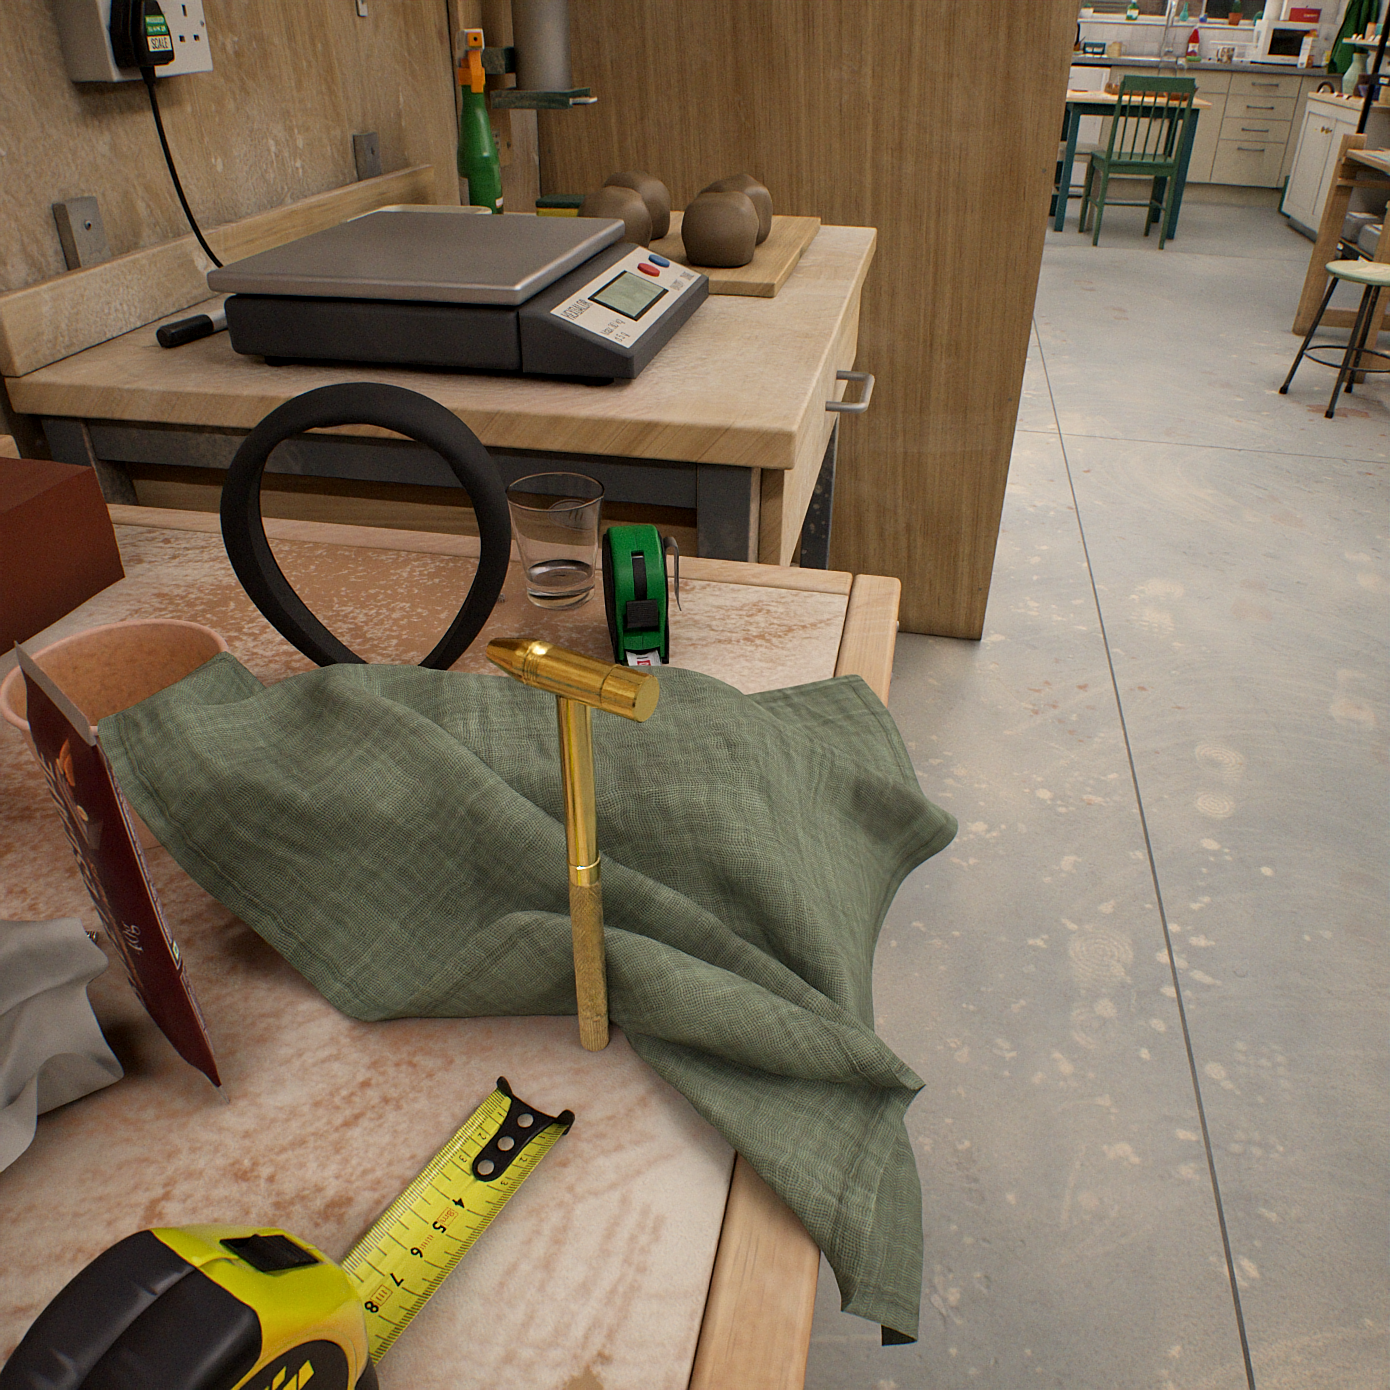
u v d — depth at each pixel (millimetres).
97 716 529
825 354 894
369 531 783
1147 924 1581
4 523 621
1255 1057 1378
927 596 2249
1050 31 1688
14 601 636
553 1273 329
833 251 1265
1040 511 2865
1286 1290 1118
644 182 1189
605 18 1806
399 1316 310
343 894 419
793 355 886
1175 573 2563
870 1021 466
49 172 872
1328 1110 1308
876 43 1747
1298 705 2082
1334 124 6136
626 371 786
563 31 1576
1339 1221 1184
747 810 419
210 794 414
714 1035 378
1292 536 2756
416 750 419
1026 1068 1365
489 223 976
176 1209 343
